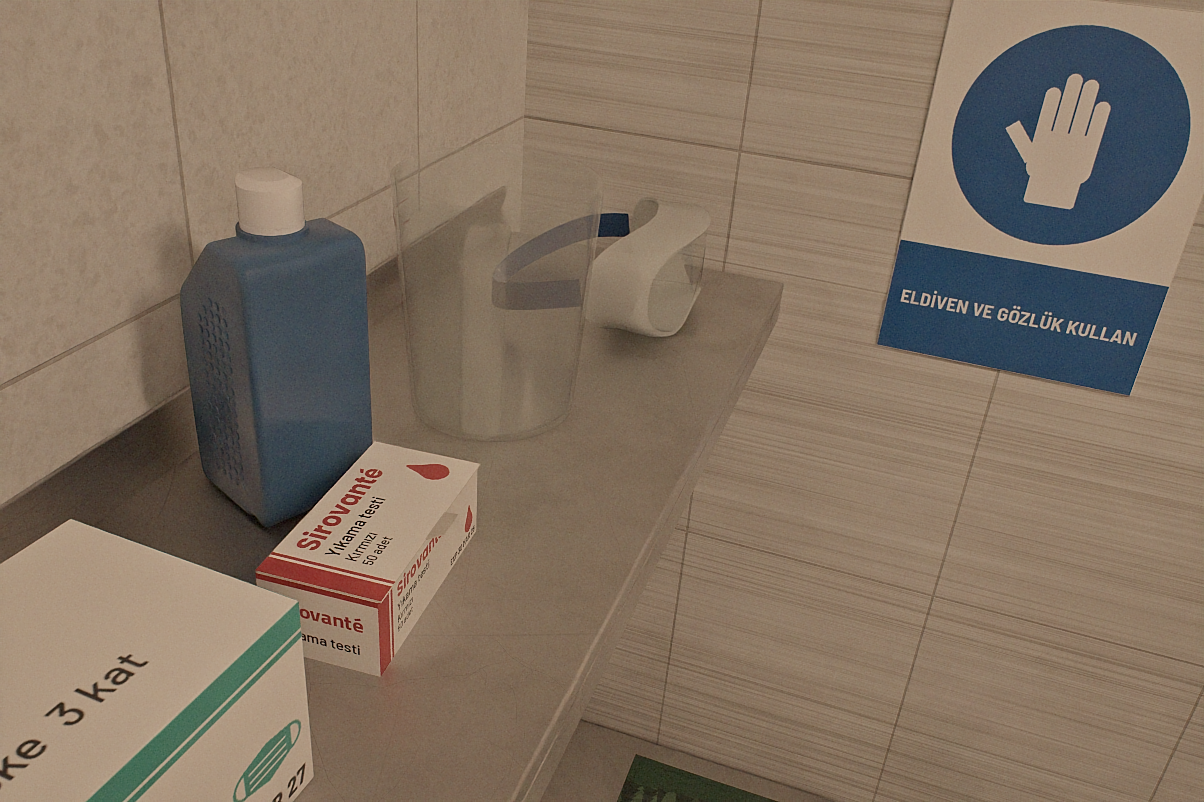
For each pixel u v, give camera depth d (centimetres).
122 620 32.9
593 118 90.5
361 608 41.6
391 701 41.9
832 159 85.2
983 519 94.8
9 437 45.1
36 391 46.0
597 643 46.1
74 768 27.7
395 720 41.1
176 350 54.4
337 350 49.6
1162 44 73.7
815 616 105.8
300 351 48.0
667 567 109.4
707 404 66.2
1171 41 73.5
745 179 88.3
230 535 50.7
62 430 48.0
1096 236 80.8
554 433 61.6
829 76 82.4
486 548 51.3
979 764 107.0
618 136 90.5
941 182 82.9
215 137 53.6
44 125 43.2
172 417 54.4
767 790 115.1
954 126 80.7
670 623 112.6
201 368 50.4
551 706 42.3
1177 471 86.9
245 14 53.7
